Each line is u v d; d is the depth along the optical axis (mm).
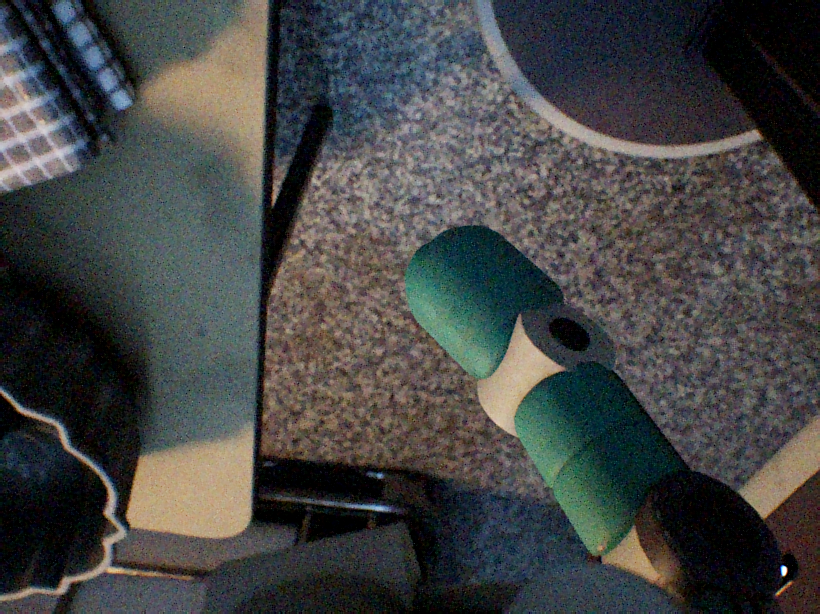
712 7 786
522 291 93
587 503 79
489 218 1252
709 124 875
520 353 89
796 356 1405
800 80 606
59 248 432
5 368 375
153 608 1407
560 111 876
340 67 1101
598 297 1344
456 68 1091
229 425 523
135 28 347
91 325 470
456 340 96
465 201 1233
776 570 72
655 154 906
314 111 1124
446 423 1584
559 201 1223
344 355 1475
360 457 1673
